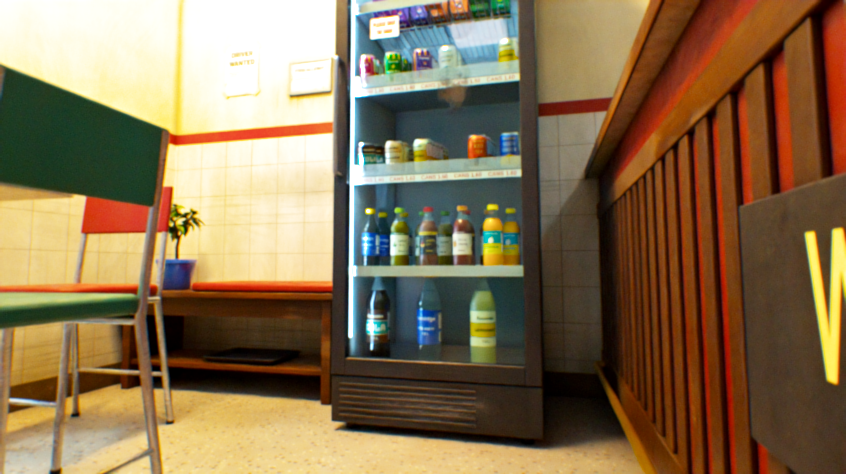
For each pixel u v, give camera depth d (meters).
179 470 1.307
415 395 1.552
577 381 2.039
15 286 1.466
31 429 1.644
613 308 1.635
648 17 0.775
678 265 0.826
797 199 0.399
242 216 2.530
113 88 2.298
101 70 2.238
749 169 0.546
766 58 0.484
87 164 0.852
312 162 2.448
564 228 2.101
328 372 1.932
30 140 0.752
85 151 0.846
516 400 1.473
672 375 0.897
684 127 0.751
